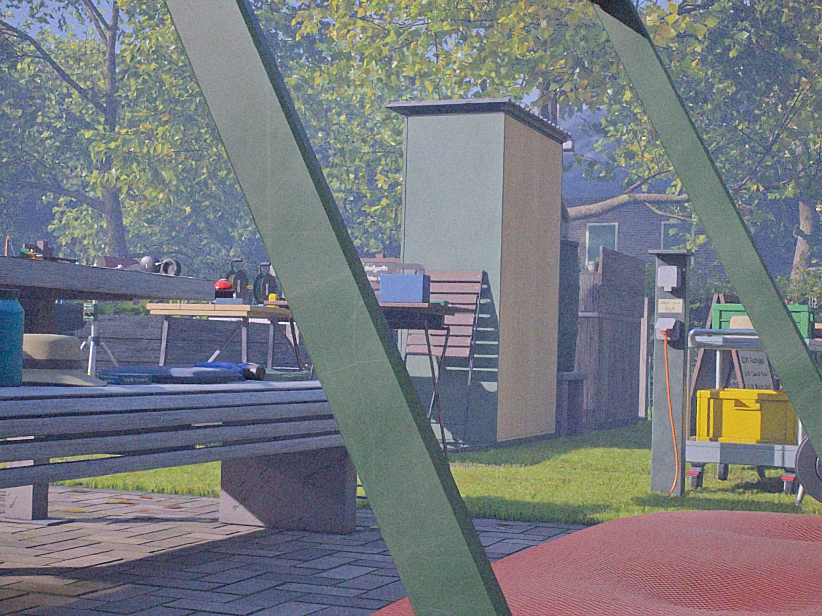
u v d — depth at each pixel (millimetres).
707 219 651
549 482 5652
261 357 9532
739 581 389
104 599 2956
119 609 2837
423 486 267
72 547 3677
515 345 7907
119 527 4102
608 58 20473
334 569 3441
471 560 262
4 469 2598
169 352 8431
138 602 2920
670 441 5323
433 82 23652
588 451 7564
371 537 4041
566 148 8899
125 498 4880
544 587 358
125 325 8505
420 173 7831
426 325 4418
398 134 30507
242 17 292
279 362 9783
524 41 19771
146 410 3048
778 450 5415
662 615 324
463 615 262
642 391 11460
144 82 32814
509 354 7806
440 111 7962
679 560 408
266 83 288
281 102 287
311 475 4144
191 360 8672
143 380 3290
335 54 22003
